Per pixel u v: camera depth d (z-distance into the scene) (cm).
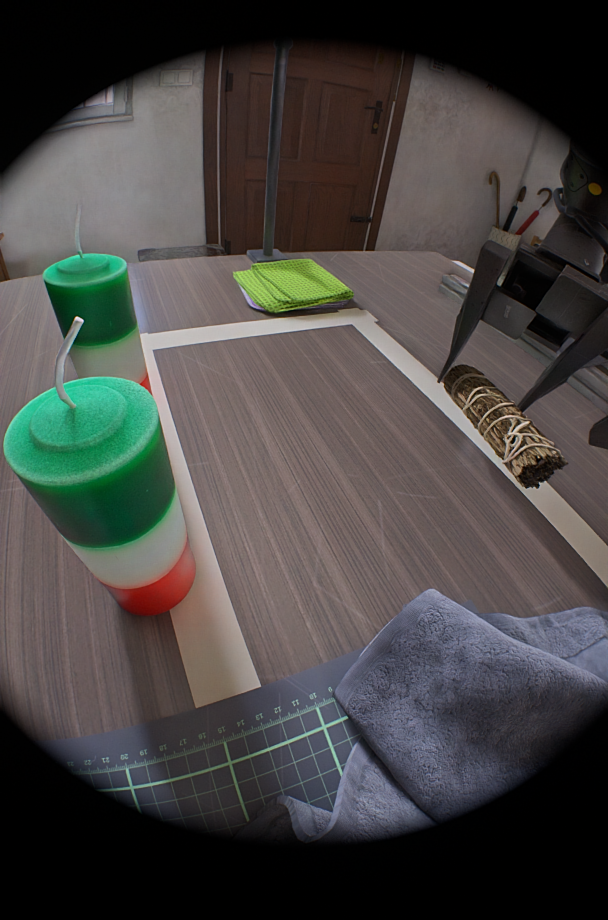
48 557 21.3
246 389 35.5
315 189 195.1
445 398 38.4
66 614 19.1
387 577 23.3
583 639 20.3
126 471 11.6
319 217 207.5
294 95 155.2
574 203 23.6
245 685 18.0
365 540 25.1
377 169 197.5
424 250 251.3
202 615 20.3
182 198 172.7
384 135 184.0
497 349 48.5
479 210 242.0
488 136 201.6
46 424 11.2
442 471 30.7
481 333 51.4
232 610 20.7
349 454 30.8
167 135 149.3
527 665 15.8
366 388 38.0
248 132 162.3
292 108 159.7
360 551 24.4
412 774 13.9
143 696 16.9
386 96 167.9
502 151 212.4
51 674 16.7
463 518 27.4
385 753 14.7
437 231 243.3
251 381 36.6
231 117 153.6
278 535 24.6
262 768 15.1
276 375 37.8
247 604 21.1
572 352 24.6
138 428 12.2
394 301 55.5
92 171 147.3
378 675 17.1
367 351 43.5
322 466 29.5
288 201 194.7
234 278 54.8
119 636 18.8
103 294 21.3
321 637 20.2
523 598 23.0
